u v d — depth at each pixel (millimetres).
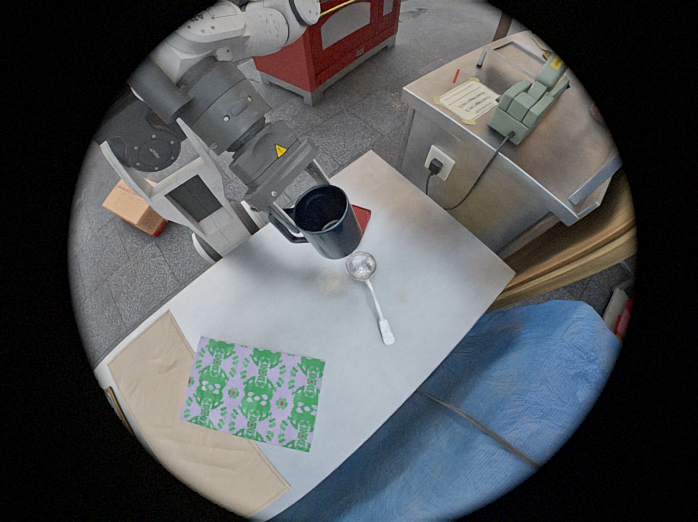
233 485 397
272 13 314
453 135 620
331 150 1651
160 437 423
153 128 383
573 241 613
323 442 434
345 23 1524
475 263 566
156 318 516
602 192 444
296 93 1886
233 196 1517
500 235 724
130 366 474
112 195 1318
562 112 624
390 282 550
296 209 353
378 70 2005
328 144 1672
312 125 1743
